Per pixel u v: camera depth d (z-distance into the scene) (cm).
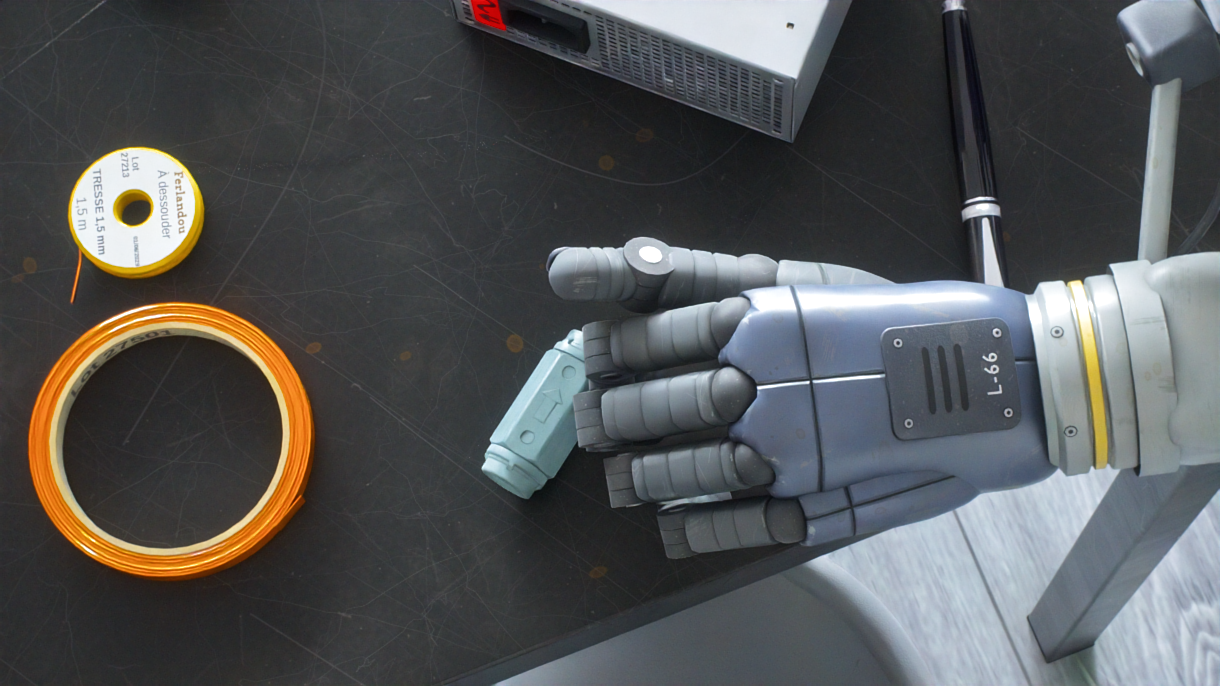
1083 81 97.2
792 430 83.3
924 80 97.5
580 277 85.1
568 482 94.5
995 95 97.2
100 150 98.2
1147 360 83.7
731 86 94.0
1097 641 166.3
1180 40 86.4
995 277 93.9
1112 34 97.6
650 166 97.1
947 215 96.2
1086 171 96.4
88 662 93.8
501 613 93.6
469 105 98.0
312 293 96.6
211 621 93.9
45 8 99.6
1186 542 167.5
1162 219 86.8
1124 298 84.6
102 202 96.5
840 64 97.7
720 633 117.9
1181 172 96.2
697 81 97.7
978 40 97.7
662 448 85.8
